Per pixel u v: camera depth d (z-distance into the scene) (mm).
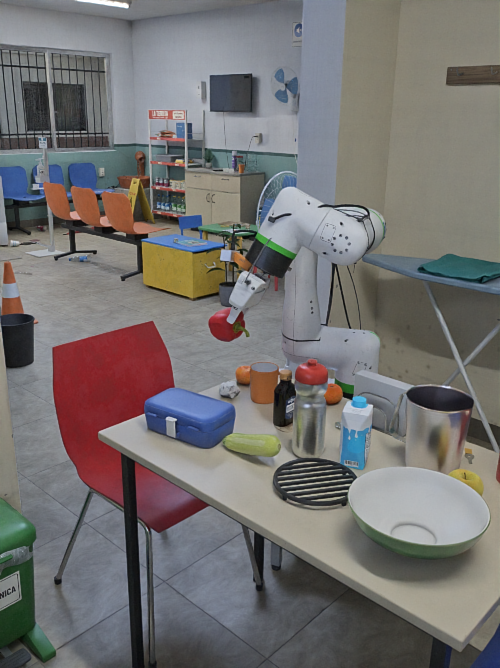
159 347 2158
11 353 3885
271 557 2202
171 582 2152
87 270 6354
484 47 2714
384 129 3059
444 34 2818
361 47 2789
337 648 1895
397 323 3311
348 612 2033
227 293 5164
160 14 8458
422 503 1250
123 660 1843
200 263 5311
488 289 2520
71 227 6728
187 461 1454
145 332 2134
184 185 8647
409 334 3276
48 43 8279
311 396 1414
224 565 2236
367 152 3002
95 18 8670
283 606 2054
